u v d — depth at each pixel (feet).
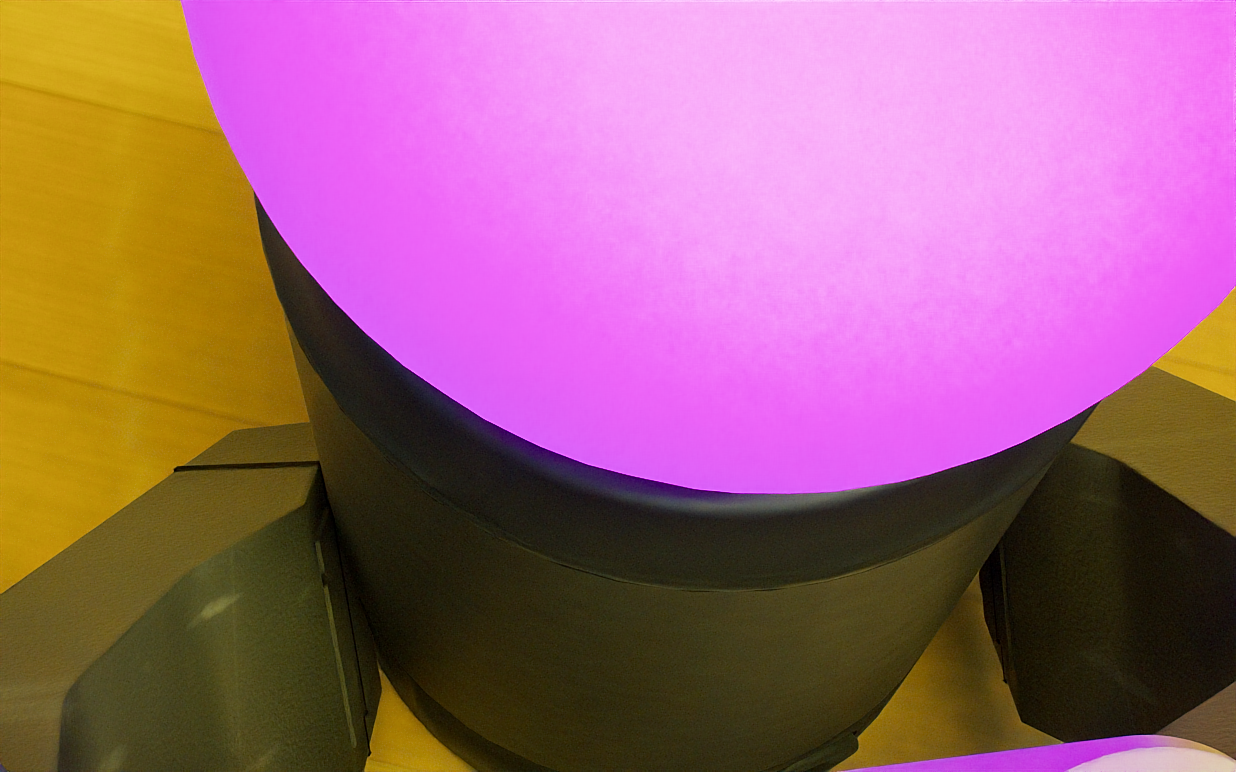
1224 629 0.513
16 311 0.748
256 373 0.743
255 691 0.584
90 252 0.756
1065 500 0.571
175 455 0.733
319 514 0.615
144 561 0.571
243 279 0.754
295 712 0.597
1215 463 0.539
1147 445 0.556
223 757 0.575
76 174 0.765
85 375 0.741
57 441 0.734
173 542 0.581
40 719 0.492
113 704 0.524
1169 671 0.546
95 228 0.758
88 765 0.512
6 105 0.772
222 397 0.740
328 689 0.607
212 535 0.582
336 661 0.613
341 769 0.614
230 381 0.742
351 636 0.635
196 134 0.771
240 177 0.766
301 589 0.596
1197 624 0.526
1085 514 0.566
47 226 0.758
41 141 0.768
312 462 0.623
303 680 0.599
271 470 0.623
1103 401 0.588
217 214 0.762
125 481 0.730
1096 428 0.571
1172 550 0.531
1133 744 0.341
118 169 0.766
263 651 0.586
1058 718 0.597
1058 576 0.582
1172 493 0.526
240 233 0.760
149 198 0.763
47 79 0.776
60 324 0.747
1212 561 0.512
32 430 0.735
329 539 0.620
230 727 0.577
